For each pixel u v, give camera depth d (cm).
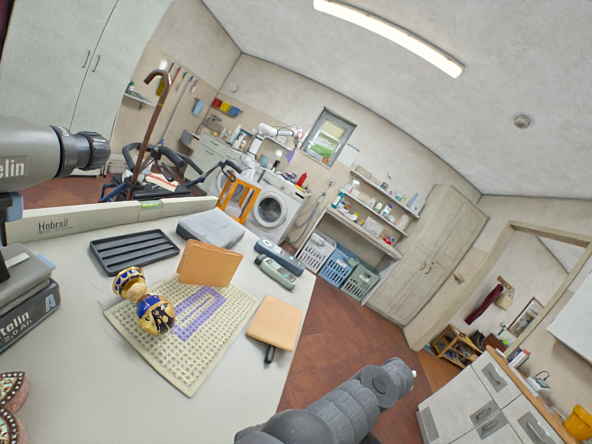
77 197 118.7
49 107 84.7
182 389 18.7
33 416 7.7
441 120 168.9
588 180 75.8
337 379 122.1
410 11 82.0
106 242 29.4
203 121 315.7
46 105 82.2
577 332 57.0
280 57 242.5
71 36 71.6
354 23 118.5
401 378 6.0
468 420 75.4
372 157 267.8
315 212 294.9
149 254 34.5
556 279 187.7
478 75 91.4
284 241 312.4
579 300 63.1
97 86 108.4
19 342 10.6
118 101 132.9
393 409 113.4
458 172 239.7
